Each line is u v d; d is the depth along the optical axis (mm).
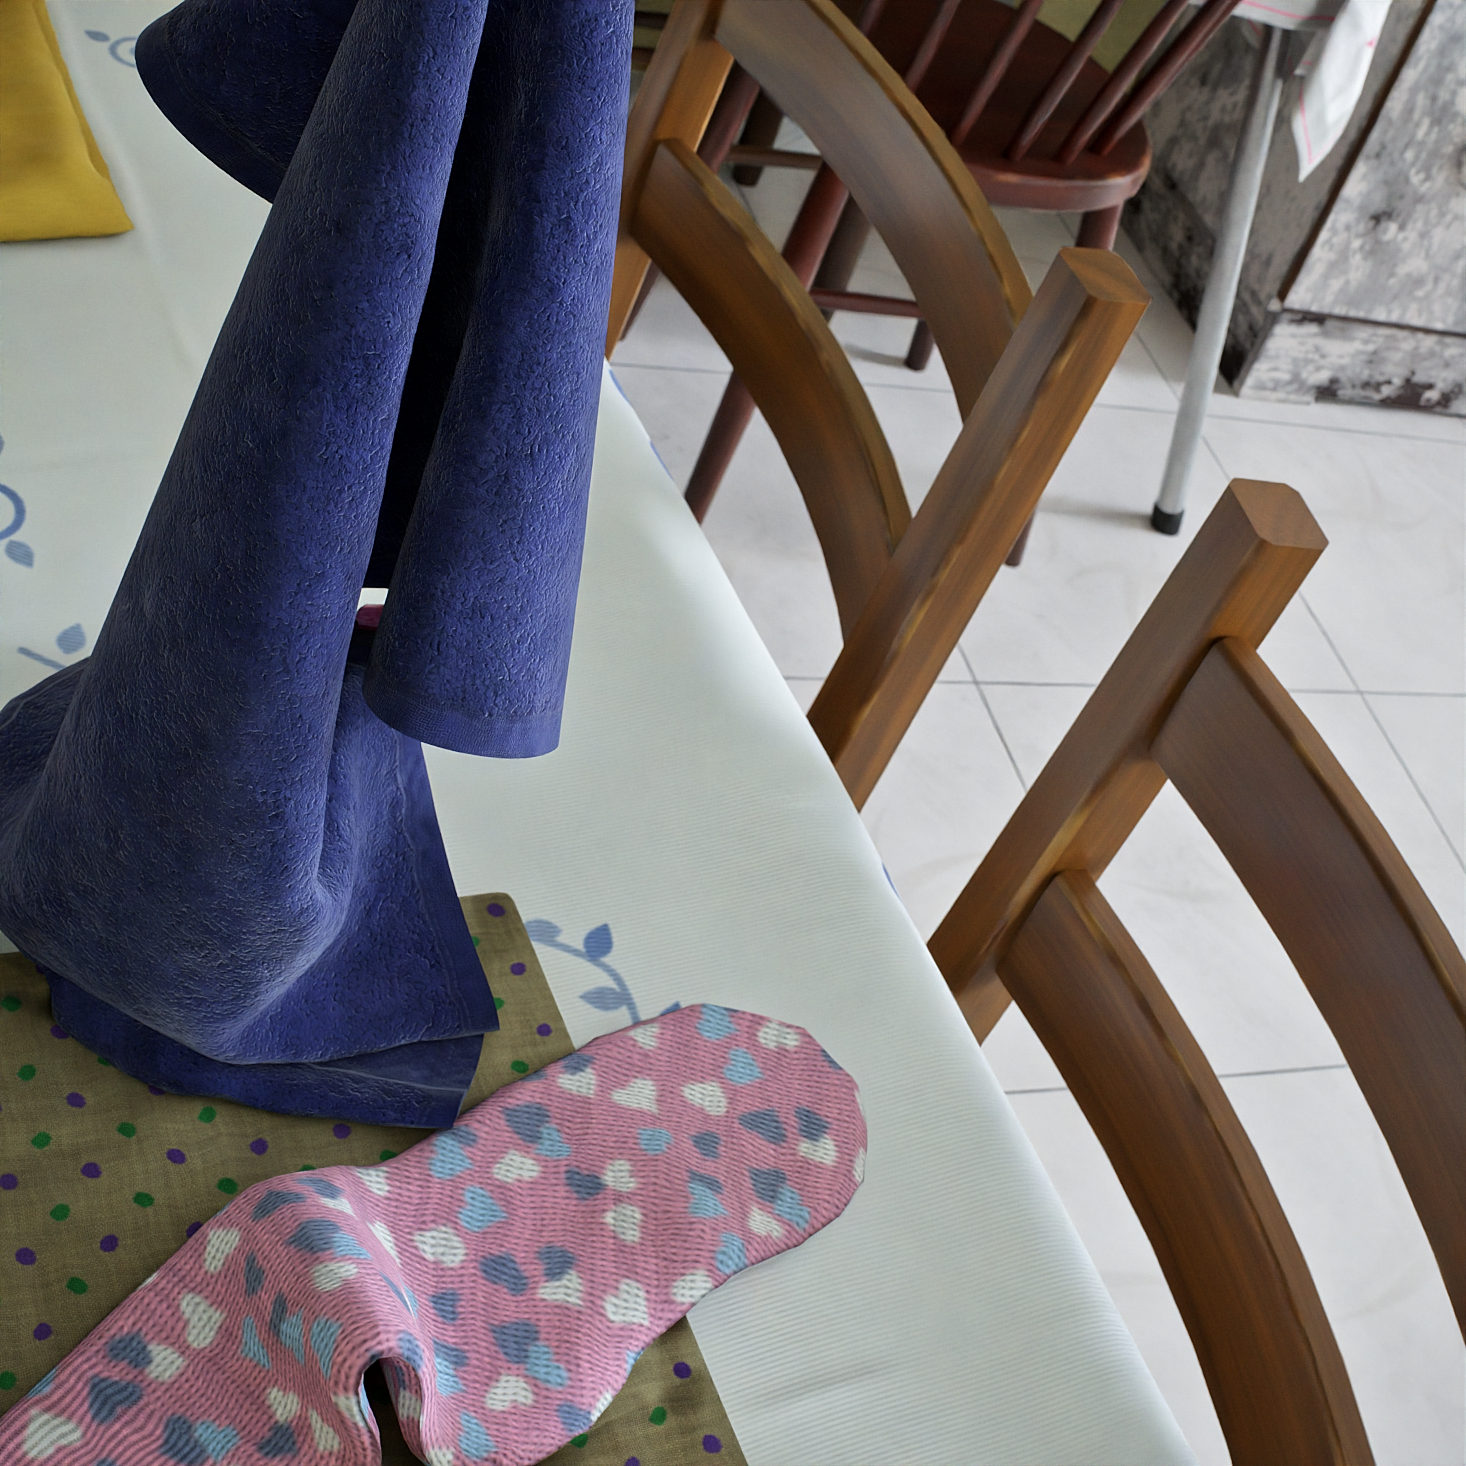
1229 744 730
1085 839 794
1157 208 2696
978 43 1981
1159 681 746
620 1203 583
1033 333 814
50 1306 524
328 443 459
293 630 478
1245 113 1983
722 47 1081
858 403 993
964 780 1923
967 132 1796
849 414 988
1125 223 2766
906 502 944
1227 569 716
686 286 1119
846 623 958
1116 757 767
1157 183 2695
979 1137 644
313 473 462
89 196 836
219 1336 524
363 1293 502
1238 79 2494
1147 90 1810
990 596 2124
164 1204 555
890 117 966
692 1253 576
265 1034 579
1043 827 803
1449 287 2469
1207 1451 1490
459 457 479
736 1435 557
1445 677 2261
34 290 812
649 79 1109
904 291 2492
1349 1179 1714
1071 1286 614
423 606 492
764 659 773
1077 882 802
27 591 699
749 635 778
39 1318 521
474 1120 593
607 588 774
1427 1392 1579
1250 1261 718
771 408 1064
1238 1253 725
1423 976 656
